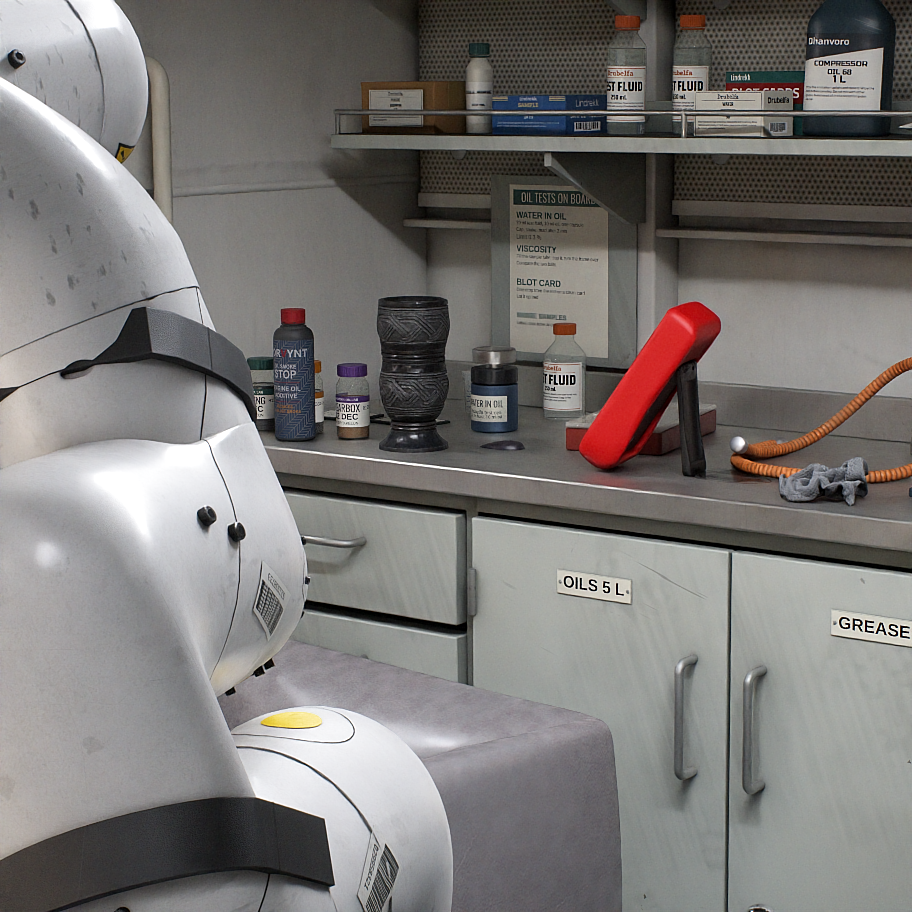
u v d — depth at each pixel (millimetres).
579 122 3225
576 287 3448
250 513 746
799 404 3213
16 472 697
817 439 3050
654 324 3385
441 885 791
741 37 3277
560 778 2378
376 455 3055
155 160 3120
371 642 3092
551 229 3462
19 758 683
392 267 3636
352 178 3536
